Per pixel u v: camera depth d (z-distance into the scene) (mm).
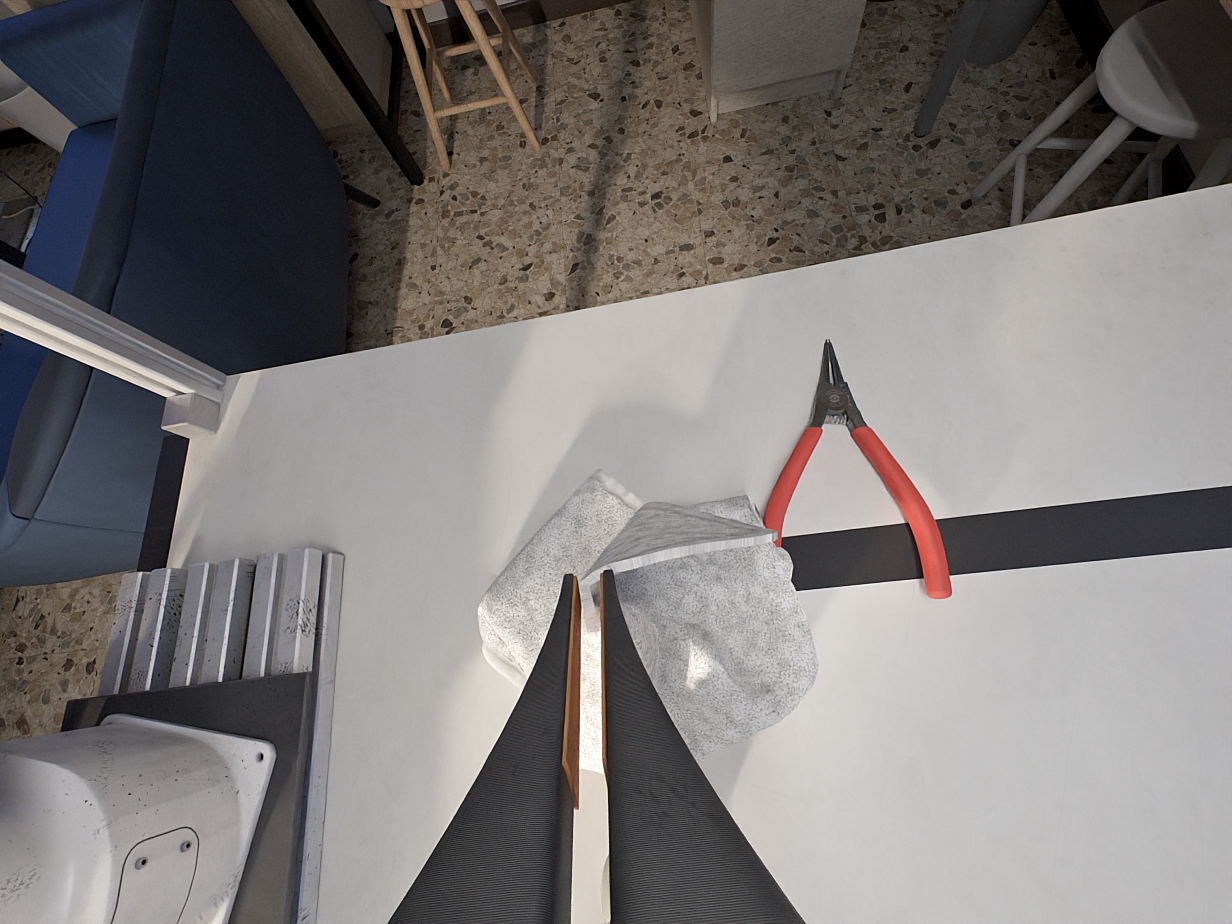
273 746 318
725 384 395
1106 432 341
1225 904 265
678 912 95
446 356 444
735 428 383
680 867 101
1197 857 272
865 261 408
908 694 314
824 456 366
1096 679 301
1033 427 349
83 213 1177
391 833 336
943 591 306
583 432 402
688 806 111
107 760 273
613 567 193
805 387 384
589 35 1763
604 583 178
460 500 401
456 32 1827
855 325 392
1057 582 319
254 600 358
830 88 1520
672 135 1569
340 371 458
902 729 309
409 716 357
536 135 1660
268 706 328
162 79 798
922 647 320
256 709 328
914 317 387
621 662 147
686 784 115
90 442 703
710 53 1383
